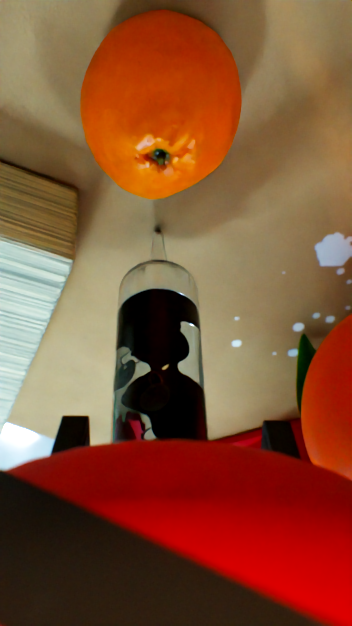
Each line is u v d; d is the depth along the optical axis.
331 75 0.232
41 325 0.259
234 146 0.252
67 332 0.329
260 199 0.271
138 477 0.055
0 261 0.232
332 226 0.283
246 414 0.387
